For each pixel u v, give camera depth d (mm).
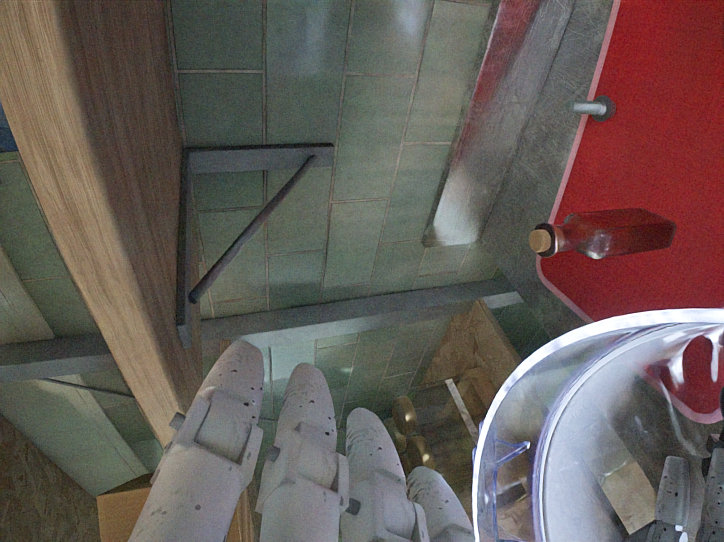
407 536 77
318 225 488
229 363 89
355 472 89
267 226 466
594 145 369
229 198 425
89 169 113
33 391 541
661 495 159
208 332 518
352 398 838
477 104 417
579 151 387
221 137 376
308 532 61
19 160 326
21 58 87
